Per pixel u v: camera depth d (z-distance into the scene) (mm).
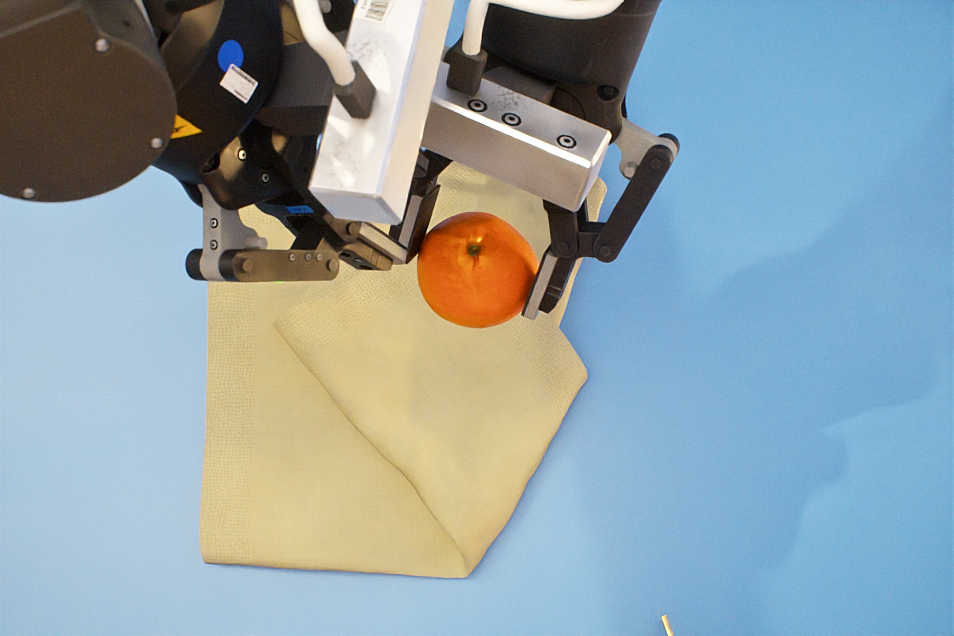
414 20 366
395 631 684
